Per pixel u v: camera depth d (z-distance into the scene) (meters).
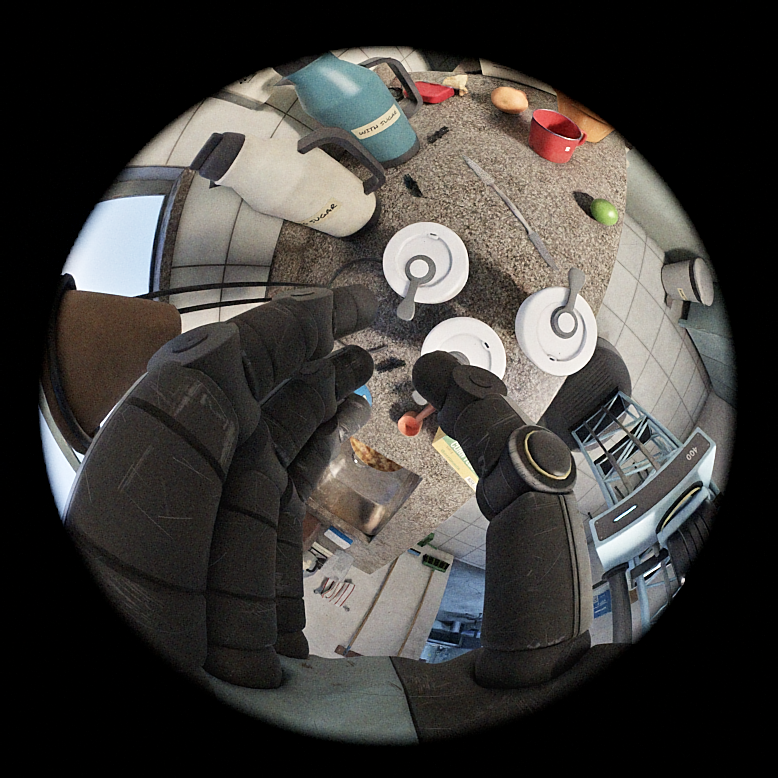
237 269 0.256
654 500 0.135
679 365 0.434
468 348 0.208
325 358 0.090
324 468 0.092
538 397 0.290
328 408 0.086
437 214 0.246
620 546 0.169
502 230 0.220
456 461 0.277
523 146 0.122
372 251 0.308
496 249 0.237
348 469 0.793
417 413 0.381
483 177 0.186
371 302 0.079
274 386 0.051
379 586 1.389
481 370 0.090
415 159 0.207
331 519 0.695
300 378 0.075
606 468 0.482
